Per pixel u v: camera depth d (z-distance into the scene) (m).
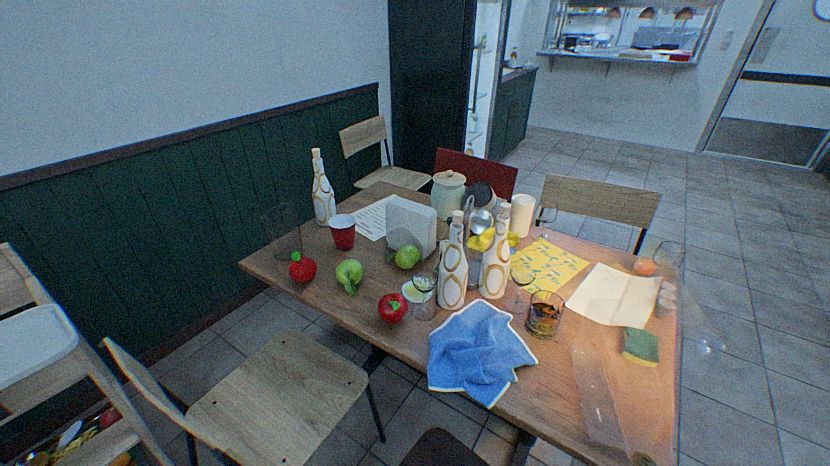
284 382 1.096
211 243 1.730
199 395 1.542
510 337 0.875
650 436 0.679
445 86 2.269
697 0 3.680
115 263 1.410
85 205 1.274
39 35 1.064
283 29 1.709
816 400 1.531
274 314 1.942
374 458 1.332
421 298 0.986
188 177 1.543
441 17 2.082
